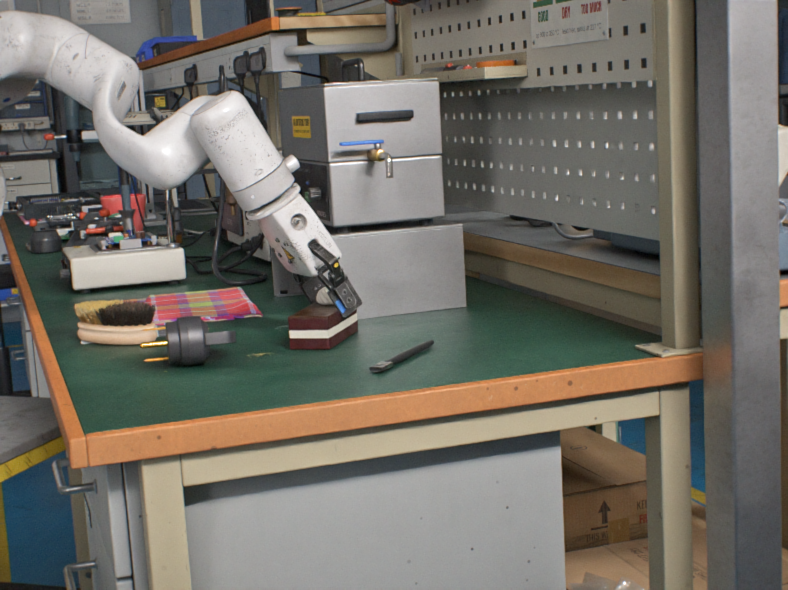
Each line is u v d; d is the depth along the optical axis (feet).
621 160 5.174
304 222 5.043
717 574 4.541
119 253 7.005
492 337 5.066
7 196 20.077
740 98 4.174
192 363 4.798
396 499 4.456
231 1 21.143
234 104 4.878
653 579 4.769
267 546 4.323
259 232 7.768
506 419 4.389
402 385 4.318
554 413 4.447
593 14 4.885
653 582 4.771
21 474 12.646
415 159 5.652
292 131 6.083
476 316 5.559
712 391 4.444
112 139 5.059
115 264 6.968
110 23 22.005
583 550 8.031
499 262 6.528
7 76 5.240
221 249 8.721
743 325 4.296
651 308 5.081
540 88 5.848
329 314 5.022
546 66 5.337
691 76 4.451
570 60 5.121
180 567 4.077
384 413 4.178
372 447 4.241
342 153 5.539
